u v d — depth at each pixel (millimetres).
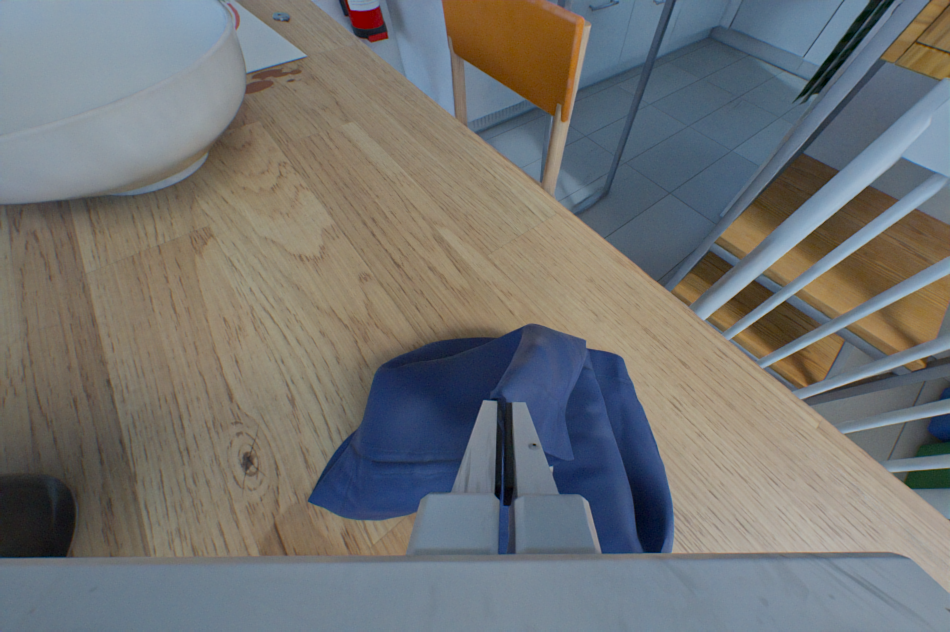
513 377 108
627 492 158
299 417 193
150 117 202
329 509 166
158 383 198
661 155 1595
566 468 171
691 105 1864
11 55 274
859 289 610
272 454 182
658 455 182
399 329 226
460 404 189
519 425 84
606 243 279
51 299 223
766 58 2213
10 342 206
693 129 1733
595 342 229
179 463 177
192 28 299
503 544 161
